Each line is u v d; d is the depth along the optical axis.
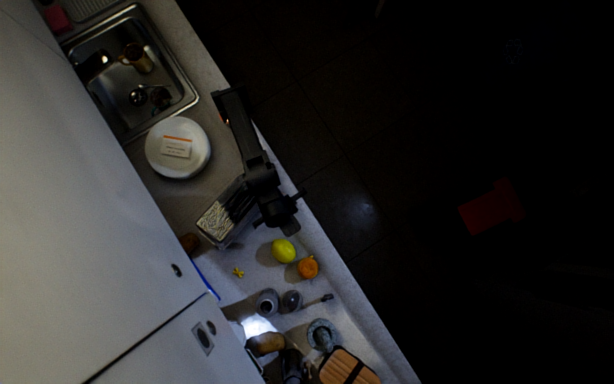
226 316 1.095
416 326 1.984
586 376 1.369
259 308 0.959
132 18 1.185
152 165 1.076
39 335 0.203
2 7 0.453
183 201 1.126
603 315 1.082
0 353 0.174
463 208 1.561
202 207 1.127
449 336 1.987
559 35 1.482
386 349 1.106
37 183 0.291
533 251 1.591
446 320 1.995
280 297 1.109
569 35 1.447
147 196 0.551
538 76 1.735
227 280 1.107
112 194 0.425
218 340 0.467
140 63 1.247
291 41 2.129
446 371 1.966
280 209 0.696
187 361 0.351
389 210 2.047
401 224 2.042
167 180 1.131
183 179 1.134
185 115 1.156
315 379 1.087
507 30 1.794
